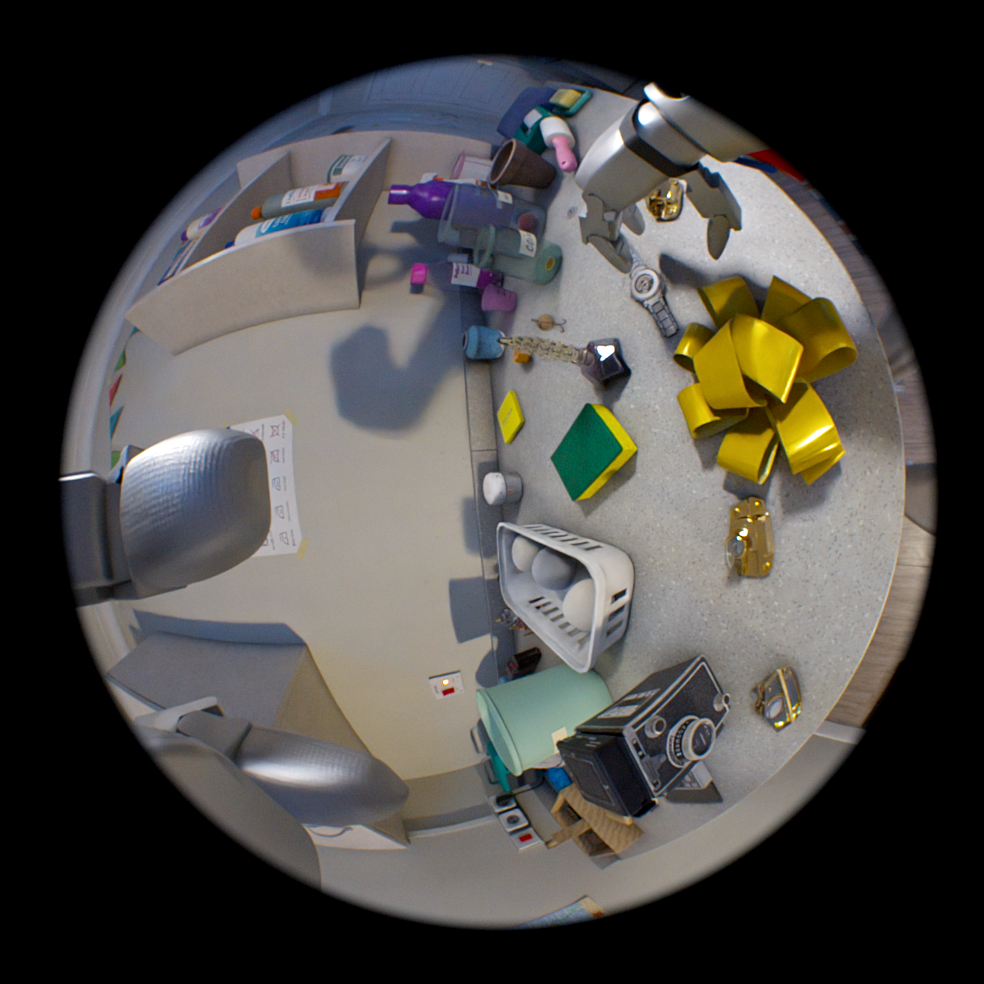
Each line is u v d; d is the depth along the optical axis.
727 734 0.092
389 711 0.470
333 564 0.443
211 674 0.171
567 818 0.257
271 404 0.376
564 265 0.263
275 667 0.287
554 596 0.397
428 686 0.518
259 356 0.347
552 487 0.385
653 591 0.221
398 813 0.274
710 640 0.150
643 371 0.206
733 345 0.090
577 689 0.271
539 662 0.471
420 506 0.521
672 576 0.199
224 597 0.313
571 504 0.345
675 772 0.070
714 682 0.128
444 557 0.542
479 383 0.548
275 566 0.385
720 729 0.092
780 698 0.055
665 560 0.208
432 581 0.531
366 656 0.461
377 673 0.468
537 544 0.369
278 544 0.391
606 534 0.286
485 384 0.554
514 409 0.449
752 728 0.070
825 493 0.065
